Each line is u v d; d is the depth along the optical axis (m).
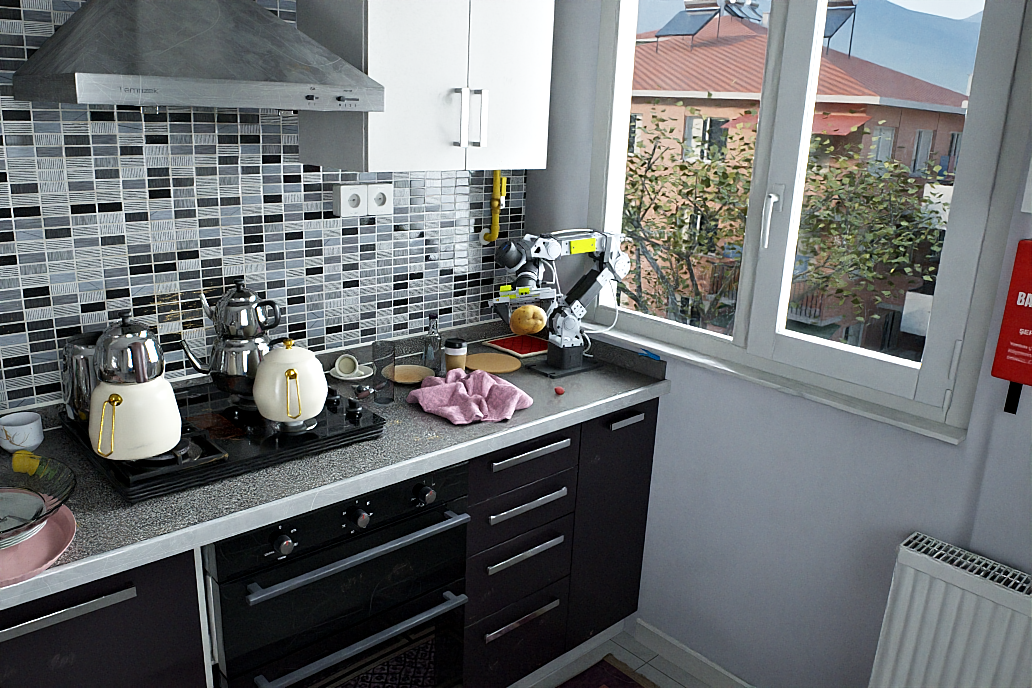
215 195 1.938
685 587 2.402
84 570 1.281
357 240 2.244
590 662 2.465
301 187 2.090
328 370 2.256
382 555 1.707
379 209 2.220
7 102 1.593
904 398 1.855
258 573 1.504
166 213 1.868
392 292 2.368
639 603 2.554
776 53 1.953
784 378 2.064
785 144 1.953
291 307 2.152
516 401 1.987
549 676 2.394
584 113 2.400
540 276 2.240
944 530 1.802
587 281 2.348
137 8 1.455
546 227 2.596
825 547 2.034
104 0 1.524
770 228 2.020
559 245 2.228
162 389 1.510
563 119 2.467
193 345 1.989
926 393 1.795
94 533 1.367
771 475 2.121
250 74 1.464
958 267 1.702
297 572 1.565
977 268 1.682
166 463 1.552
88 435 1.643
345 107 1.596
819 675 2.103
